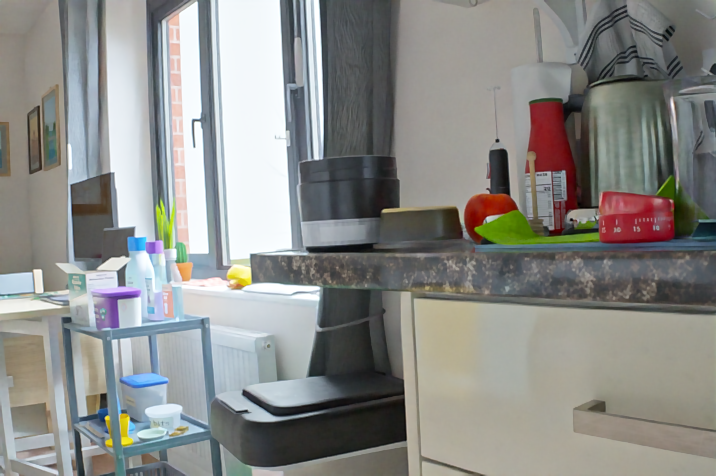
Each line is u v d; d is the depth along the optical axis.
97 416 2.146
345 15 1.567
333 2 1.548
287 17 2.390
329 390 1.404
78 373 2.726
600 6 1.113
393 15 1.667
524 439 0.657
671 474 0.537
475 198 0.872
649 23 1.037
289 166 2.421
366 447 1.304
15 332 2.259
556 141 1.089
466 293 0.682
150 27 3.334
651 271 0.526
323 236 0.925
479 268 0.665
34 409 3.834
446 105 1.550
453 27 1.518
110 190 2.502
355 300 1.697
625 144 1.026
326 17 1.600
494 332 0.681
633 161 1.024
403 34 1.644
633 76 1.040
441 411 0.744
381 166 0.930
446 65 1.542
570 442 0.615
